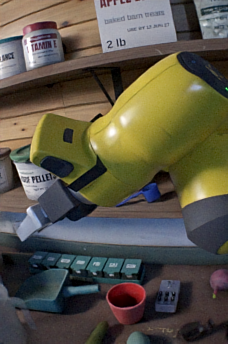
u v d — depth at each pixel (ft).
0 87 2.015
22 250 3.660
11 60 2.180
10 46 2.136
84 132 0.925
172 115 0.692
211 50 1.448
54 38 1.926
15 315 2.396
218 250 0.792
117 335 2.056
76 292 2.433
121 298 2.356
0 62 2.184
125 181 0.851
